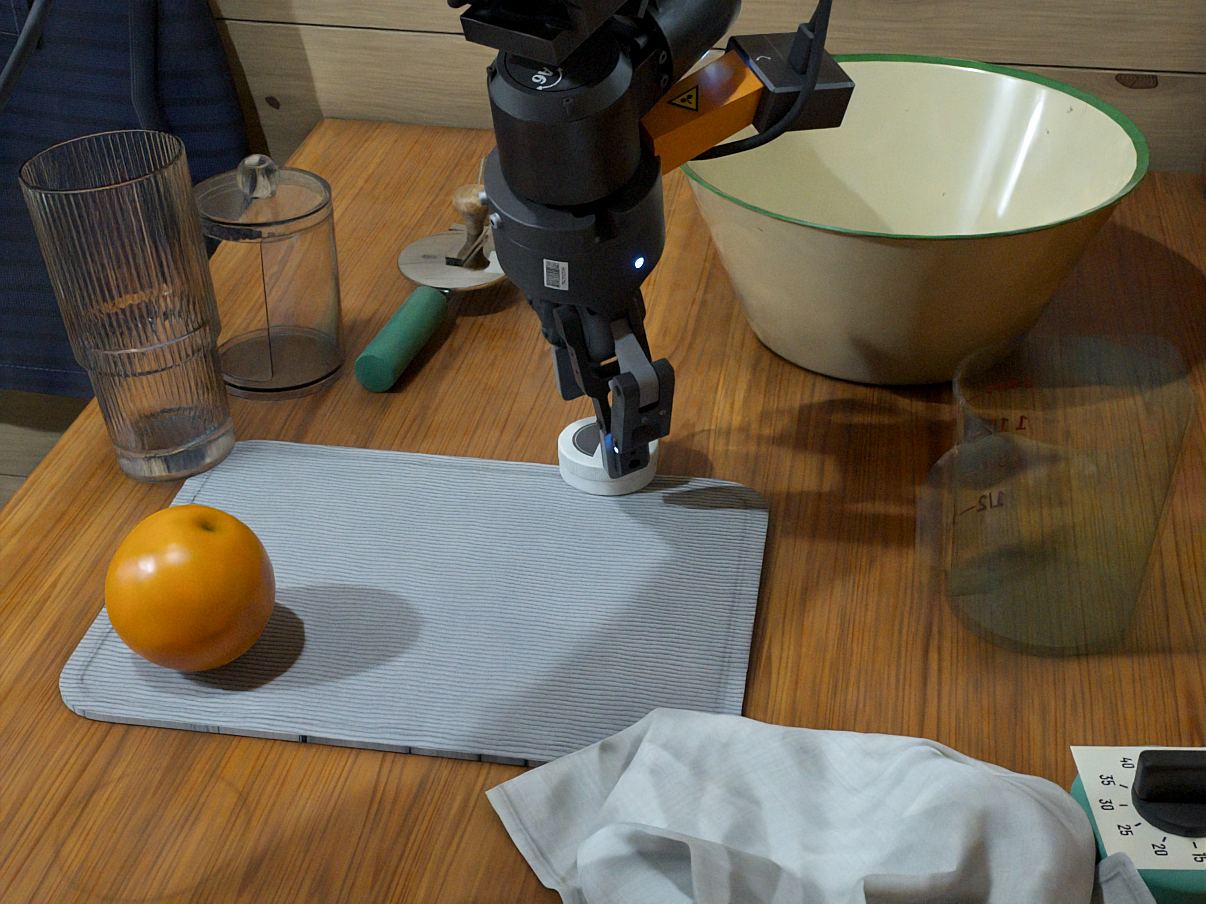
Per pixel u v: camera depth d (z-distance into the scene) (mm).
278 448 933
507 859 689
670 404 799
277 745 745
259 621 762
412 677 775
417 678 774
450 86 1309
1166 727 753
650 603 819
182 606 740
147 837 701
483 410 974
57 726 756
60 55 1280
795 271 939
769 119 761
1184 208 1189
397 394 989
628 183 754
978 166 1091
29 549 865
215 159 1304
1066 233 916
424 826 704
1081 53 1216
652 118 763
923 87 1099
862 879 617
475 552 853
